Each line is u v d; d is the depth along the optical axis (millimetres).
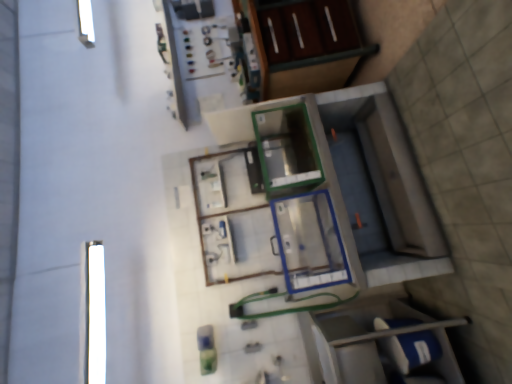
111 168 2120
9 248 1945
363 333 1315
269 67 1591
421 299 1667
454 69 1113
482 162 1063
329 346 1276
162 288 1889
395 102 1528
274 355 1756
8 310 1868
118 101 2265
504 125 958
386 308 1806
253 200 2011
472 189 1131
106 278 1917
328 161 1458
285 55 1604
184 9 2331
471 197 1143
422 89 1303
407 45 1361
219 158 2101
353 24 1639
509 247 1031
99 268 1450
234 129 1846
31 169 2135
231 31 2110
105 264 1941
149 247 1961
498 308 1140
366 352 1302
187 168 2088
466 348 1382
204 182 2056
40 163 2145
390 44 1491
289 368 1736
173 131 2184
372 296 1826
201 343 1620
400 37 1403
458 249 1276
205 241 1947
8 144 2102
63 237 1998
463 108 1101
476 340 1302
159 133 2183
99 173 2113
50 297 1899
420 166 1418
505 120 952
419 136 1381
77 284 1914
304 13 1672
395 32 1435
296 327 1792
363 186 2014
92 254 1409
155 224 2001
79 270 1936
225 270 1894
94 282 1380
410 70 1363
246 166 1887
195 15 2407
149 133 2185
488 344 1238
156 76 2315
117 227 2004
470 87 1057
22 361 1811
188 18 2424
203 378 1737
